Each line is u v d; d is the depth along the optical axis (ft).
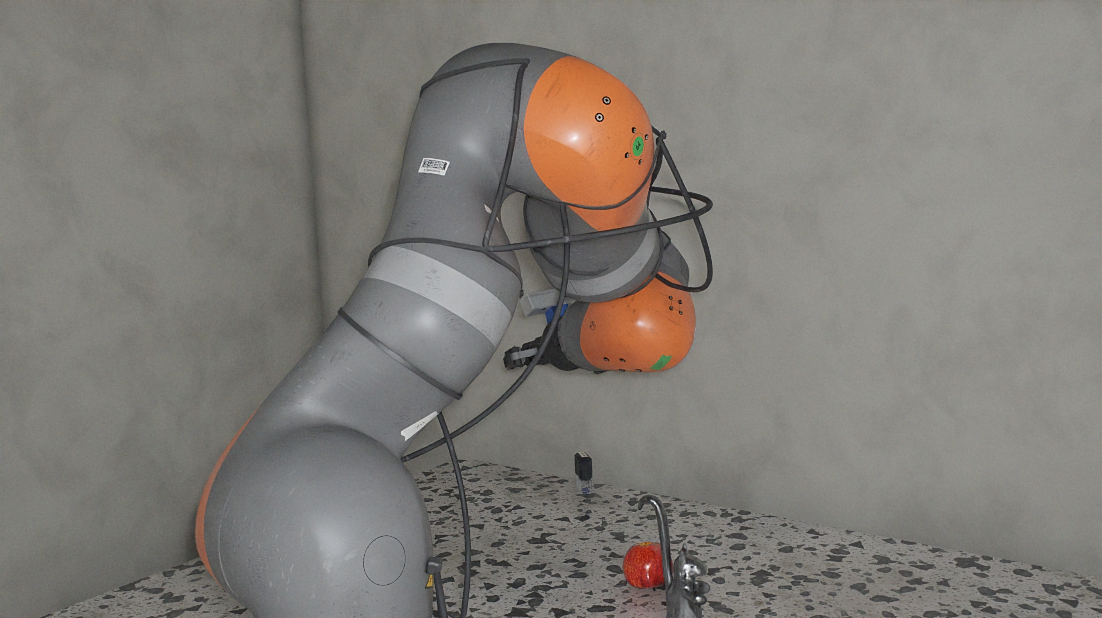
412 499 2.889
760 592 5.398
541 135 3.149
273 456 2.876
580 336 4.504
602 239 3.543
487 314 3.086
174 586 5.784
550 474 7.443
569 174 3.202
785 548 5.951
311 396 3.061
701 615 4.788
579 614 5.235
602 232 3.069
